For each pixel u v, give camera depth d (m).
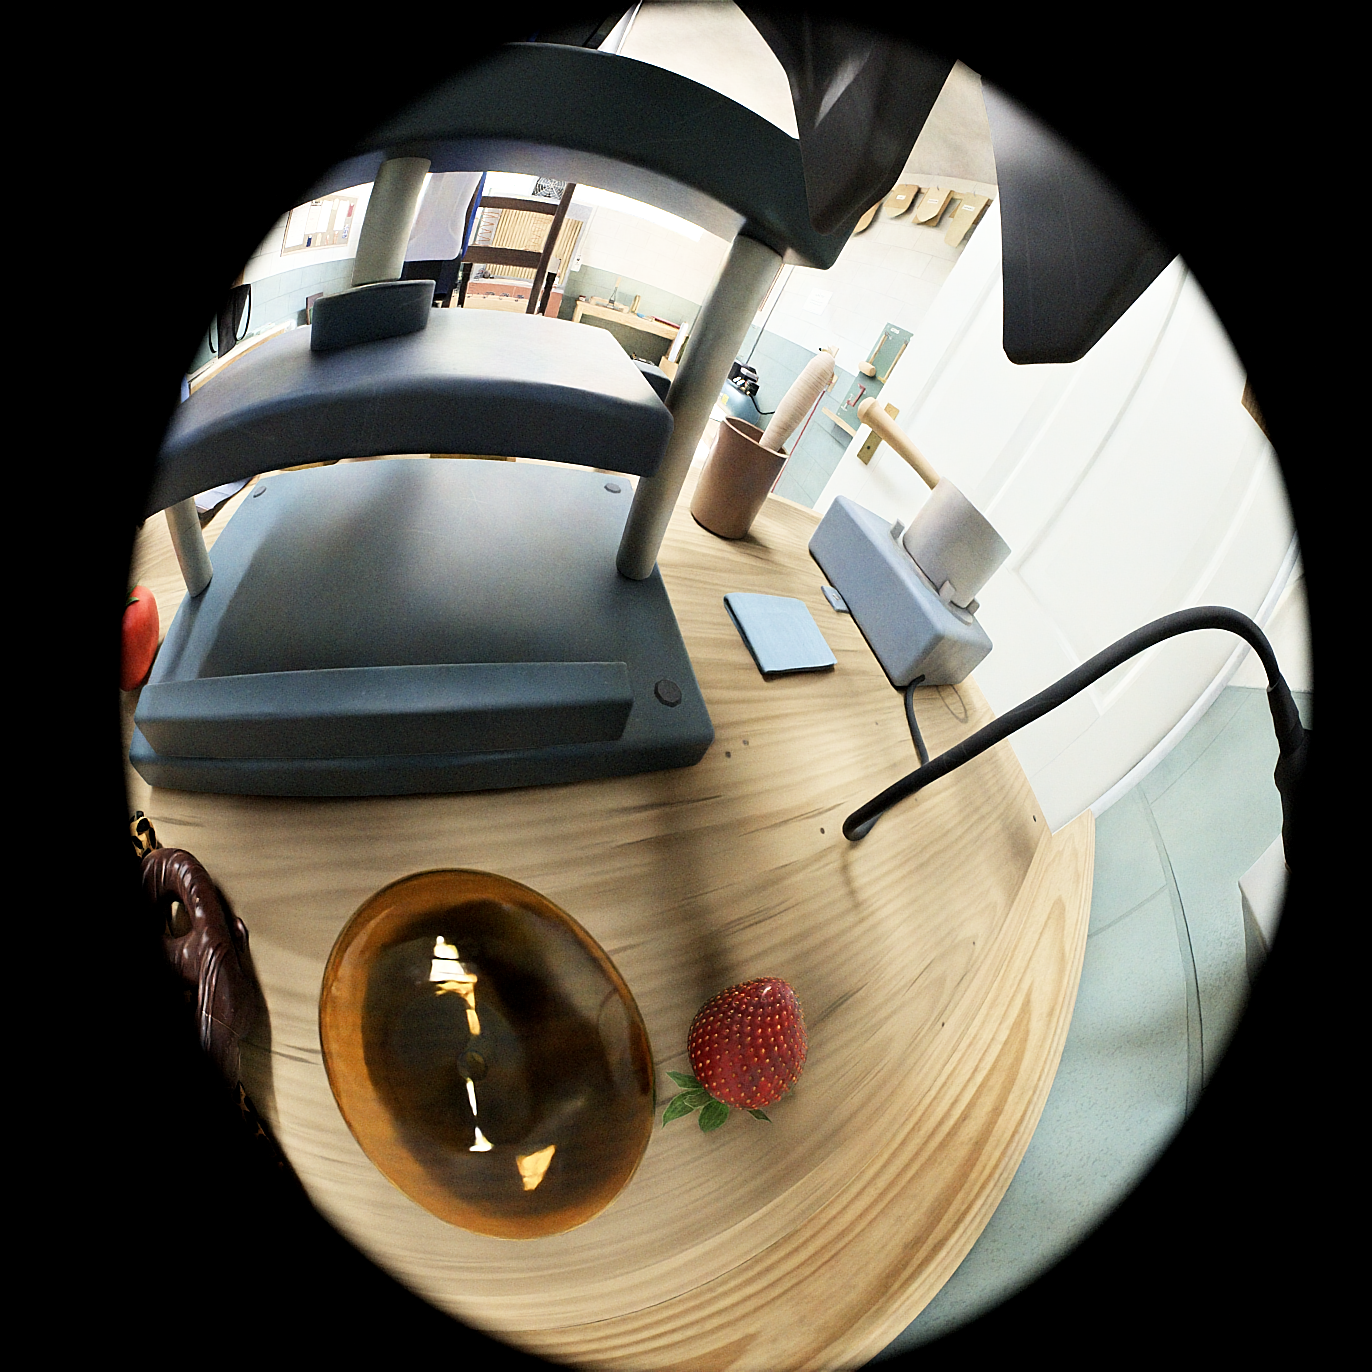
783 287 2.249
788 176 0.054
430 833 0.105
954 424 0.547
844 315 1.816
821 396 2.092
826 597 0.350
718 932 0.137
